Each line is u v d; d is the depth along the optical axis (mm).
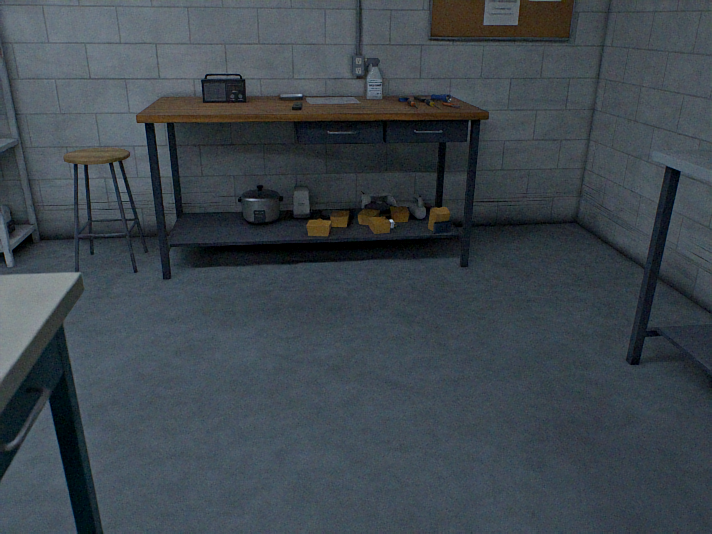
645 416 2238
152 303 3077
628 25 3633
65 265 3532
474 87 3909
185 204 3956
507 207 4254
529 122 4043
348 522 1754
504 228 4236
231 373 2480
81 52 3541
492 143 4065
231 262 3600
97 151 3374
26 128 3659
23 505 1802
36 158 3731
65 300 1059
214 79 3396
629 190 3690
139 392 2349
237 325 2866
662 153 2241
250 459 1999
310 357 2603
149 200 3916
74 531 1713
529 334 2812
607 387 2412
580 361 2594
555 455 2032
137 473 1933
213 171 3899
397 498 1843
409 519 1766
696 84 3070
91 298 3124
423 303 3108
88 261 3593
